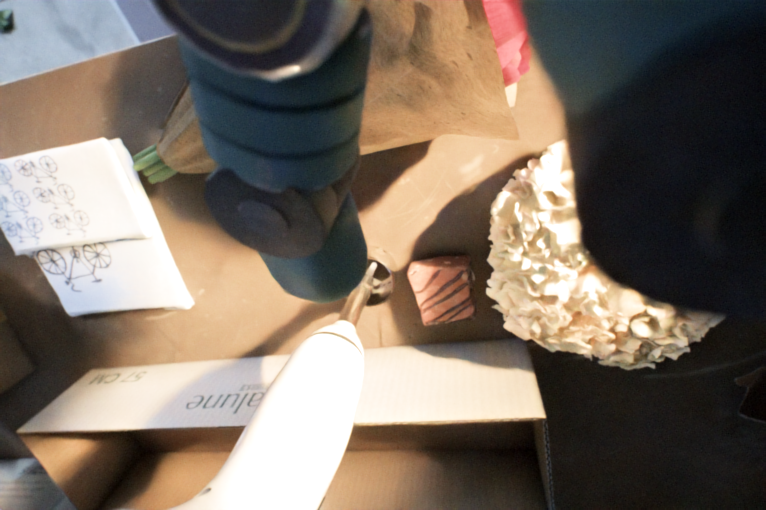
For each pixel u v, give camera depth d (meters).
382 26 0.184
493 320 0.404
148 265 0.431
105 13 1.212
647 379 0.404
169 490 0.522
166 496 0.514
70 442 0.497
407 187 0.360
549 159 0.281
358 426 0.496
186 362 0.502
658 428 0.427
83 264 0.453
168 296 0.446
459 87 0.186
